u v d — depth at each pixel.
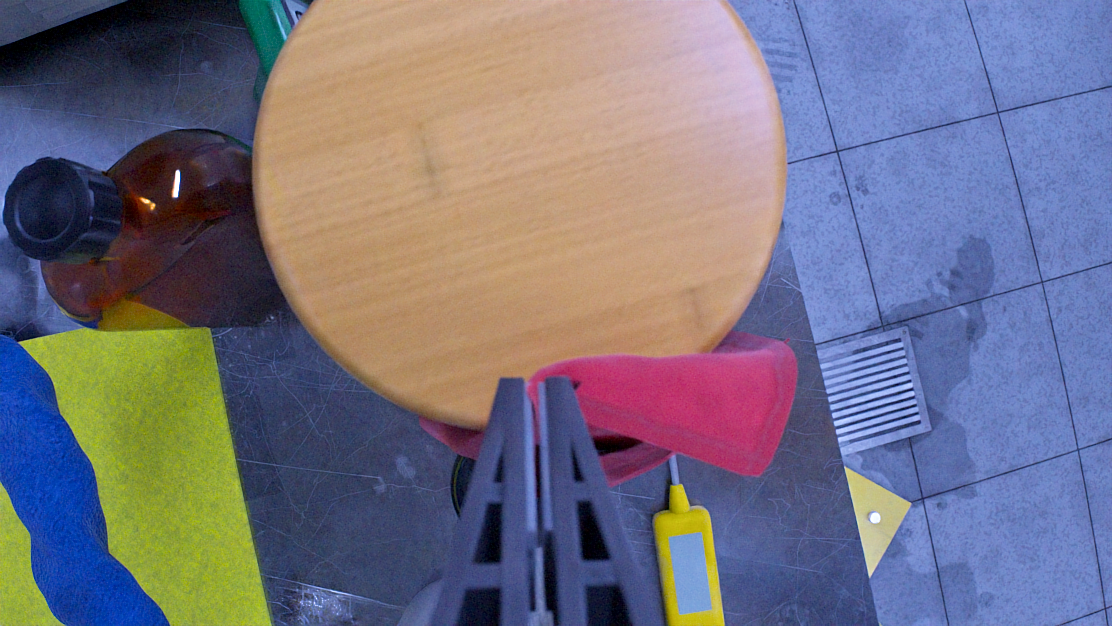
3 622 0.429
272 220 0.144
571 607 0.084
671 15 0.143
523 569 0.088
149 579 0.428
